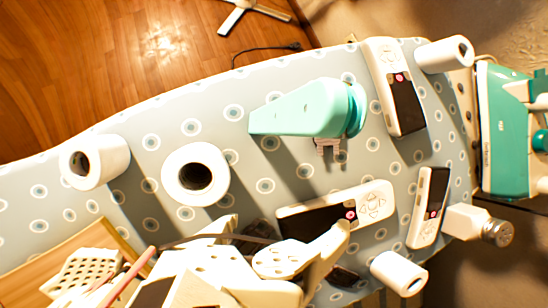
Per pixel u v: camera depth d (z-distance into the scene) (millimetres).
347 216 244
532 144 271
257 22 1083
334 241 133
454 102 298
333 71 252
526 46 334
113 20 911
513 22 336
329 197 246
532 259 464
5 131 844
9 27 821
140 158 218
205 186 175
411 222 287
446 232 296
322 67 249
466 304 718
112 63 945
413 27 543
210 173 217
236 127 236
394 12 572
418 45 277
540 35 320
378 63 241
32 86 852
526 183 283
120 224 216
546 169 287
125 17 925
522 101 268
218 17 1040
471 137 342
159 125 220
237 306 74
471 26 389
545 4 308
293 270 90
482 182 341
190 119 226
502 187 305
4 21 817
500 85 287
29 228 191
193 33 1025
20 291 180
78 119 926
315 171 256
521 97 268
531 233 442
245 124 238
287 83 243
